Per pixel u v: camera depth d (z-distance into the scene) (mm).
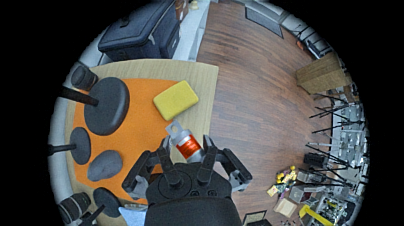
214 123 1027
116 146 192
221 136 1061
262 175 1249
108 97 141
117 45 138
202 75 209
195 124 226
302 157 1396
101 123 149
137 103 188
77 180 169
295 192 1361
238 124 1075
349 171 1497
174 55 374
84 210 151
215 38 840
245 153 1145
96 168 135
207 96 220
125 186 69
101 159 151
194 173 96
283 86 1114
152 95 192
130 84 175
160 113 204
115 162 175
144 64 175
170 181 75
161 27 184
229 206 55
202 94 218
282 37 965
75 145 140
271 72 1047
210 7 678
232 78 977
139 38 146
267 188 1312
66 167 154
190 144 153
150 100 194
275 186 1279
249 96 1047
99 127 150
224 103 1011
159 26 173
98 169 138
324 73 636
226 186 88
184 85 183
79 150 150
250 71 997
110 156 168
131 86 176
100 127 150
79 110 145
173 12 180
